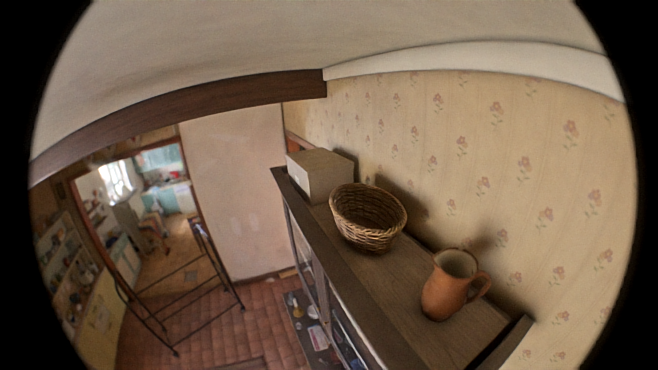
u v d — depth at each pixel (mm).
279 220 2806
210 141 2088
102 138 670
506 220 387
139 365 1294
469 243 503
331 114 1154
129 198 2932
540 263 300
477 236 474
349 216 848
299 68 974
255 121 2222
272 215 2737
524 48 230
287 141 2401
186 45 277
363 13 267
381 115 754
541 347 251
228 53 429
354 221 822
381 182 861
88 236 1625
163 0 110
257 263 2913
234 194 2424
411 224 734
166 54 281
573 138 207
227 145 2187
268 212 2698
